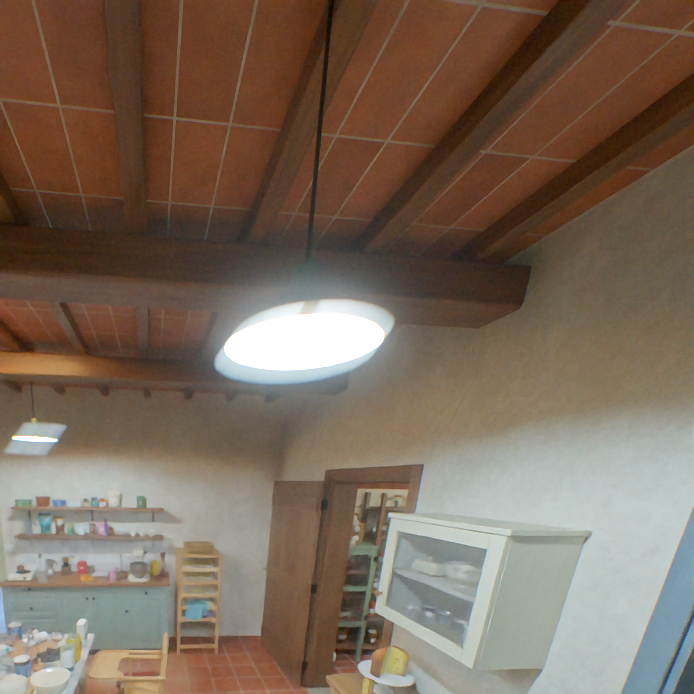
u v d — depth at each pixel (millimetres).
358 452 2617
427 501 1959
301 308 646
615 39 763
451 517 1618
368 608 4013
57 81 868
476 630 1330
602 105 895
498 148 1014
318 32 750
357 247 1399
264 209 1166
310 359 929
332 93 815
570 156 1034
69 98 907
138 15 687
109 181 1157
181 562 4309
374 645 4199
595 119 929
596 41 767
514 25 744
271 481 4229
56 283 1347
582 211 1238
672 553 1033
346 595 3913
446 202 1212
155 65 830
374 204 1227
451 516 1671
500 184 1135
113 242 1287
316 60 759
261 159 1066
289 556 3631
